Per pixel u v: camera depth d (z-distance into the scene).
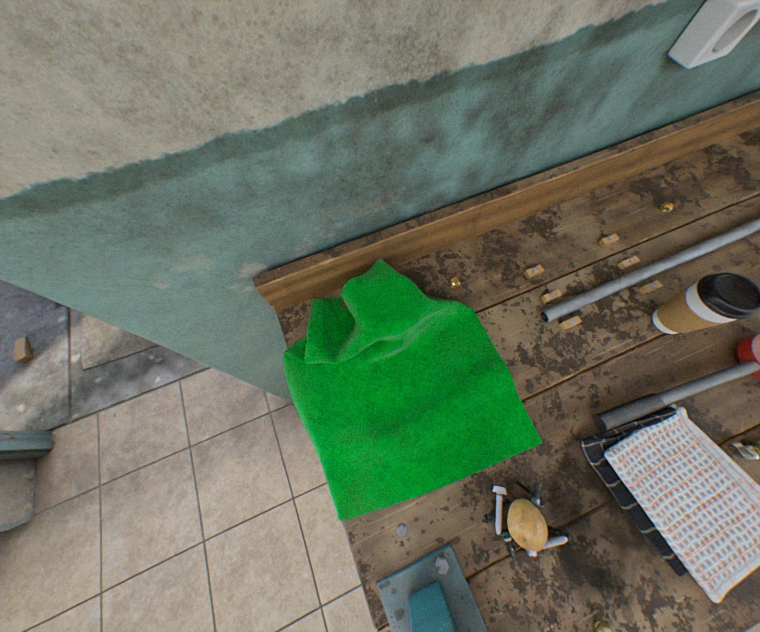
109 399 1.313
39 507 1.164
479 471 0.421
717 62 0.474
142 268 0.367
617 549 0.385
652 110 0.510
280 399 1.296
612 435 0.418
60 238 0.299
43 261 0.313
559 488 0.410
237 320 0.549
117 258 0.342
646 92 0.465
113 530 1.128
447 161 0.418
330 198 0.392
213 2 0.206
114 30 0.201
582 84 0.398
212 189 0.316
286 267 0.451
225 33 0.221
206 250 0.382
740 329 0.493
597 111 0.455
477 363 0.475
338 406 0.457
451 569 0.369
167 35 0.211
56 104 0.220
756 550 0.379
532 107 0.396
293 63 0.251
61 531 1.133
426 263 0.553
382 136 0.344
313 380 0.473
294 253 0.455
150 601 1.048
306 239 0.440
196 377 1.340
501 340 0.494
